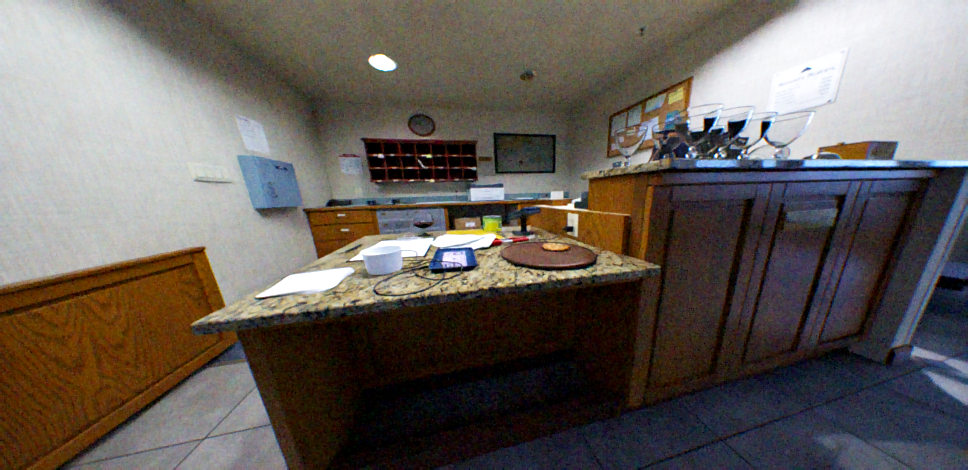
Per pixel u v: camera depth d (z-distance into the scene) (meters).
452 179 2.459
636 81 1.892
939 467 0.582
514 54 1.603
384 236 1.057
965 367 0.890
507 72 1.837
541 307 0.886
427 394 0.844
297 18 1.227
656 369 0.685
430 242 0.857
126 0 0.920
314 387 0.546
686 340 0.687
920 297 0.861
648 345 0.647
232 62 1.386
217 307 1.071
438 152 2.602
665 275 0.608
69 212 0.725
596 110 2.392
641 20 1.320
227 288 1.208
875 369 0.894
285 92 1.857
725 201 0.607
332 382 0.624
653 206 0.541
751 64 1.207
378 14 1.218
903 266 0.859
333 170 2.414
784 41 1.087
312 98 2.194
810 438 0.658
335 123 2.326
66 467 0.643
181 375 0.906
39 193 0.675
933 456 0.605
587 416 0.705
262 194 1.421
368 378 0.782
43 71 0.704
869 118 0.895
